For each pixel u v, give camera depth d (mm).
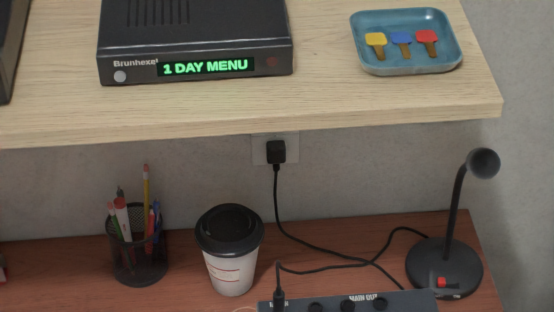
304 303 1253
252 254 1263
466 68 963
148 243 1292
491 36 1237
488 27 1227
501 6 1206
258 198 1401
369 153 1360
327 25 1025
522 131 1360
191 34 939
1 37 919
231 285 1296
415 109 917
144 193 1301
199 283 1339
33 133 891
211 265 1273
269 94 931
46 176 1331
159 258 1372
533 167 1412
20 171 1319
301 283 1338
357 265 1358
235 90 936
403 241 1400
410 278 1331
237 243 1234
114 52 915
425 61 966
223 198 1394
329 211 1435
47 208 1374
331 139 1335
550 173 1425
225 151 1331
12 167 1313
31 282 1342
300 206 1422
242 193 1391
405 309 1245
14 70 950
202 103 921
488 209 1467
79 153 1307
